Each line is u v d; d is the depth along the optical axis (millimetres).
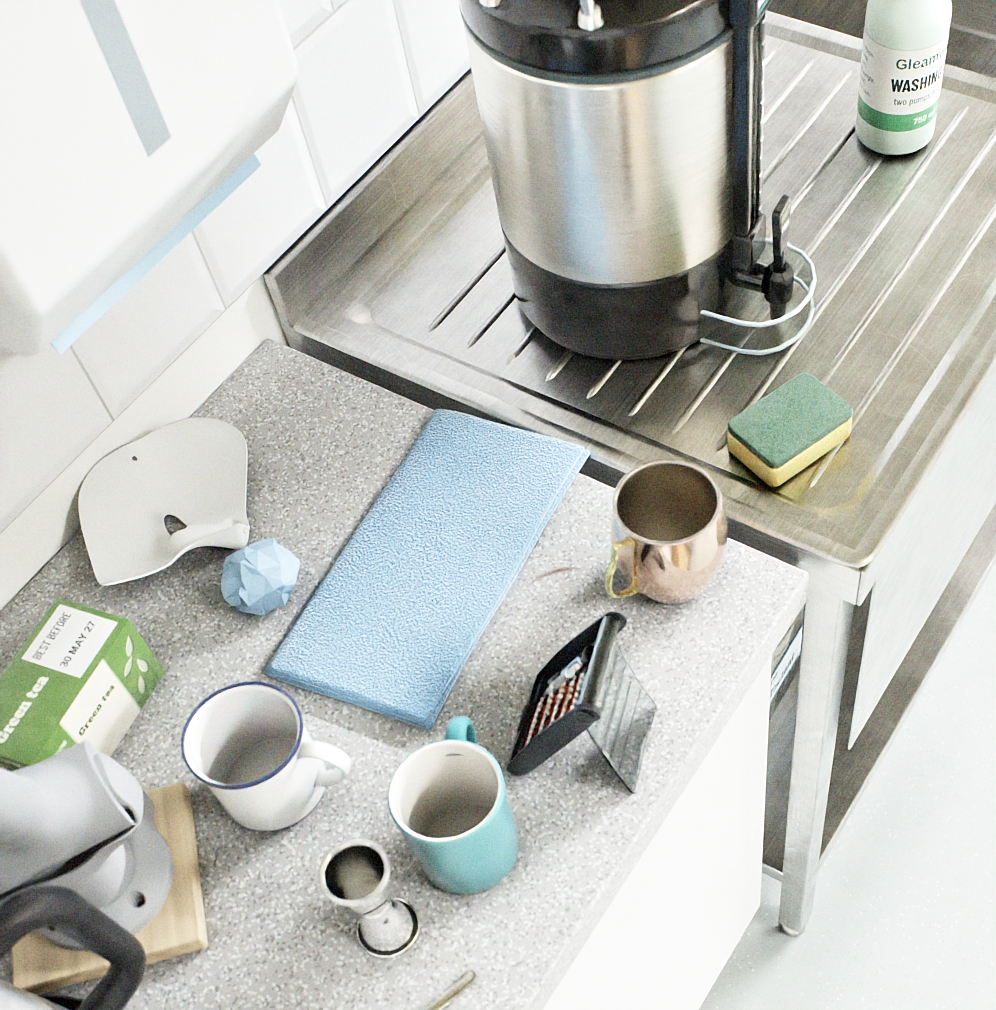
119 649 1008
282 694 964
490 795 967
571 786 1001
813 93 1400
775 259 1169
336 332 1254
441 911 956
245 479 1153
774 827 1746
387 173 1286
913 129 1313
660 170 1043
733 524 1127
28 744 958
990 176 1320
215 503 1155
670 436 1176
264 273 1213
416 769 924
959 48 1992
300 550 1127
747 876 1581
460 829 980
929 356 1206
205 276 1148
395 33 1224
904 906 1894
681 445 1170
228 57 902
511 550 1100
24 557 1117
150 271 1092
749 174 1095
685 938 1424
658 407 1194
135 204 887
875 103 1297
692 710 1027
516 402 1198
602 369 1221
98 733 1013
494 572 1090
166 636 1091
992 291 1236
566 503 1136
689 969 1516
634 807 989
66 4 780
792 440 1121
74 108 815
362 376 1262
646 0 935
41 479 1086
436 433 1169
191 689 1063
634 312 1162
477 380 1214
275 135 1148
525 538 1106
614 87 975
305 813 995
